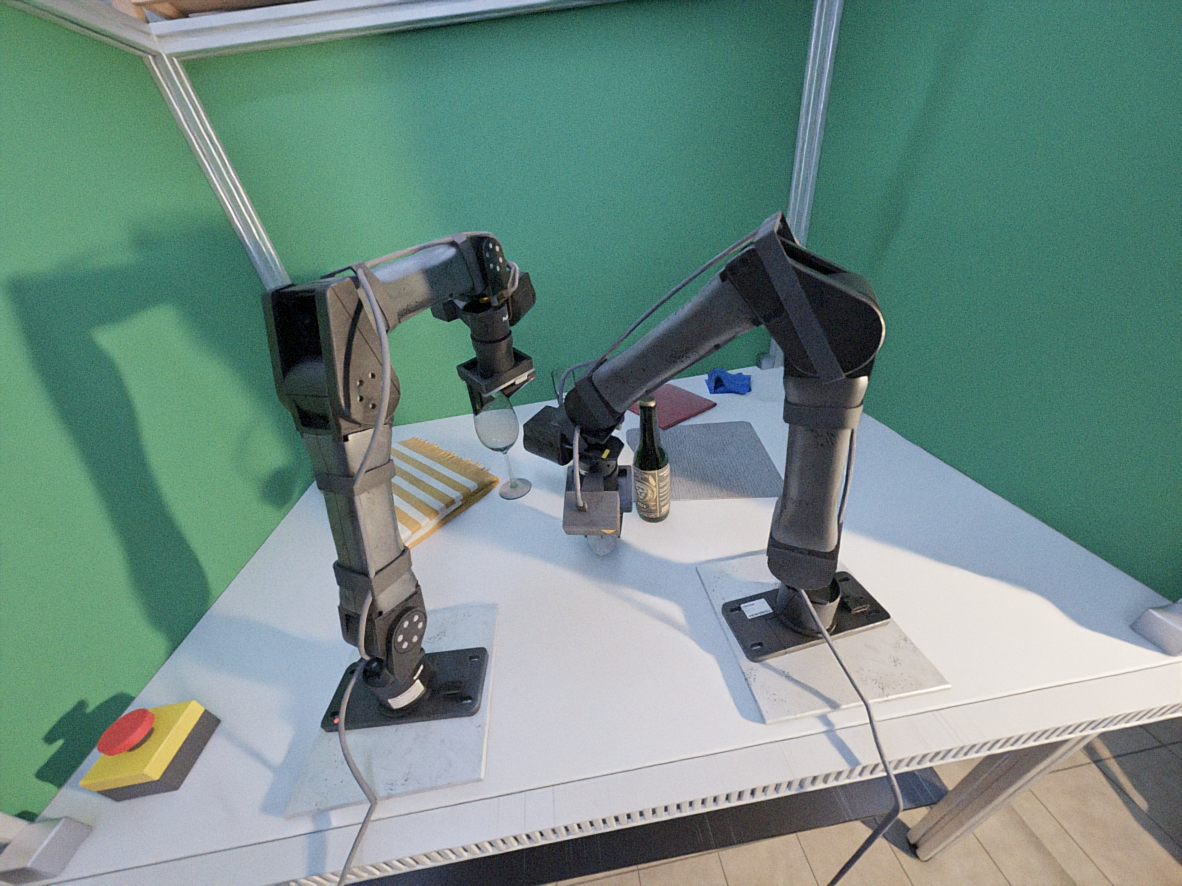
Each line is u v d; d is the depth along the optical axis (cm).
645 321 106.0
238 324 78.9
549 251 94.4
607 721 42.1
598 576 58.6
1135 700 38.0
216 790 41.4
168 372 63.2
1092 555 51.1
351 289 31.2
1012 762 62.6
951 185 61.0
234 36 67.7
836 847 90.7
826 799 81.2
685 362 35.8
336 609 59.8
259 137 77.8
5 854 36.2
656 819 38.1
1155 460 44.4
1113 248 44.9
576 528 43.8
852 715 39.7
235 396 75.2
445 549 67.8
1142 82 40.8
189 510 62.8
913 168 66.5
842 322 26.7
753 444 81.9
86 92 58.2
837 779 38.4
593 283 99.4
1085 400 49.5
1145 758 96.6
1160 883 80.6
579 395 44.3
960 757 39.0
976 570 51.5
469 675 46.5
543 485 79.8
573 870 77.3
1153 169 41.0
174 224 68.7
